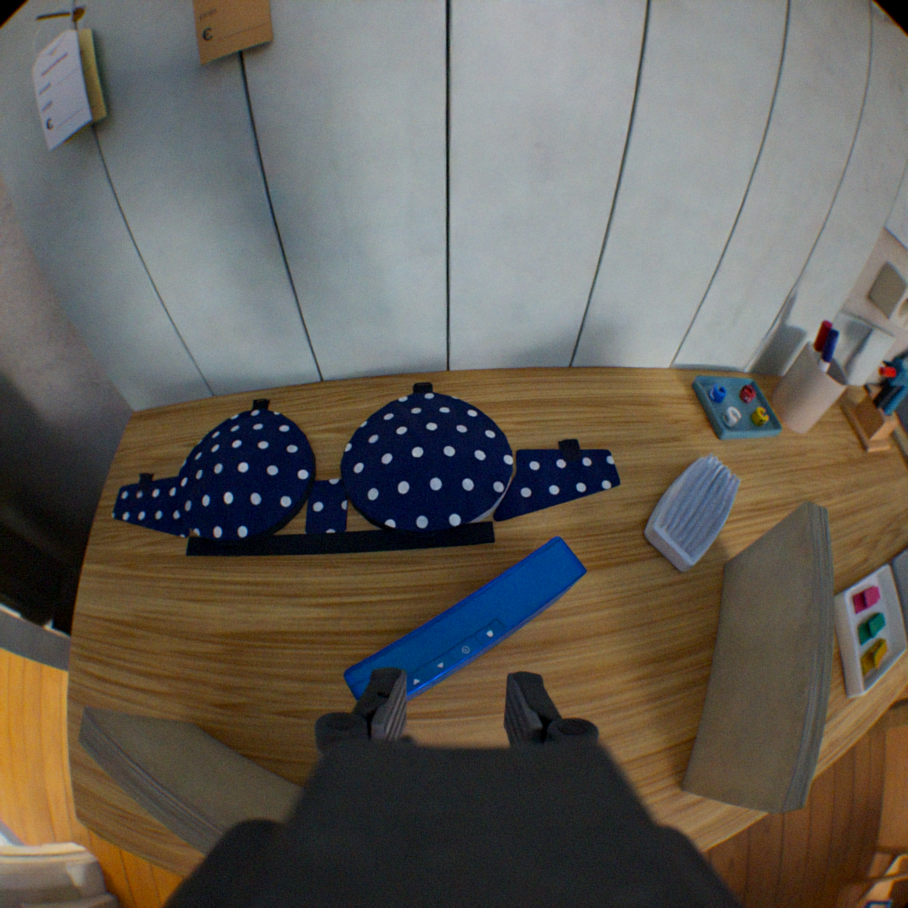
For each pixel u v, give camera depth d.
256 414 0.316
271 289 0.262
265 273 0.249
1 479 0.414
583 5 0.099
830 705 0.177
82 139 0.106
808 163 0.150
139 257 0.206
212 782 0.123
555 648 0.232
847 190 0.153
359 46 0.125
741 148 0.163
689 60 0.116
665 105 0.151
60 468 0.424
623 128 0.172
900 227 0.150
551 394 0.346
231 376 0.329
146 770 0.097
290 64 0.126
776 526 0.195
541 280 0.281
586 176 0.206
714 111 0.145
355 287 0.273
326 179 0.198
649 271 0.271
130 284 0.221
